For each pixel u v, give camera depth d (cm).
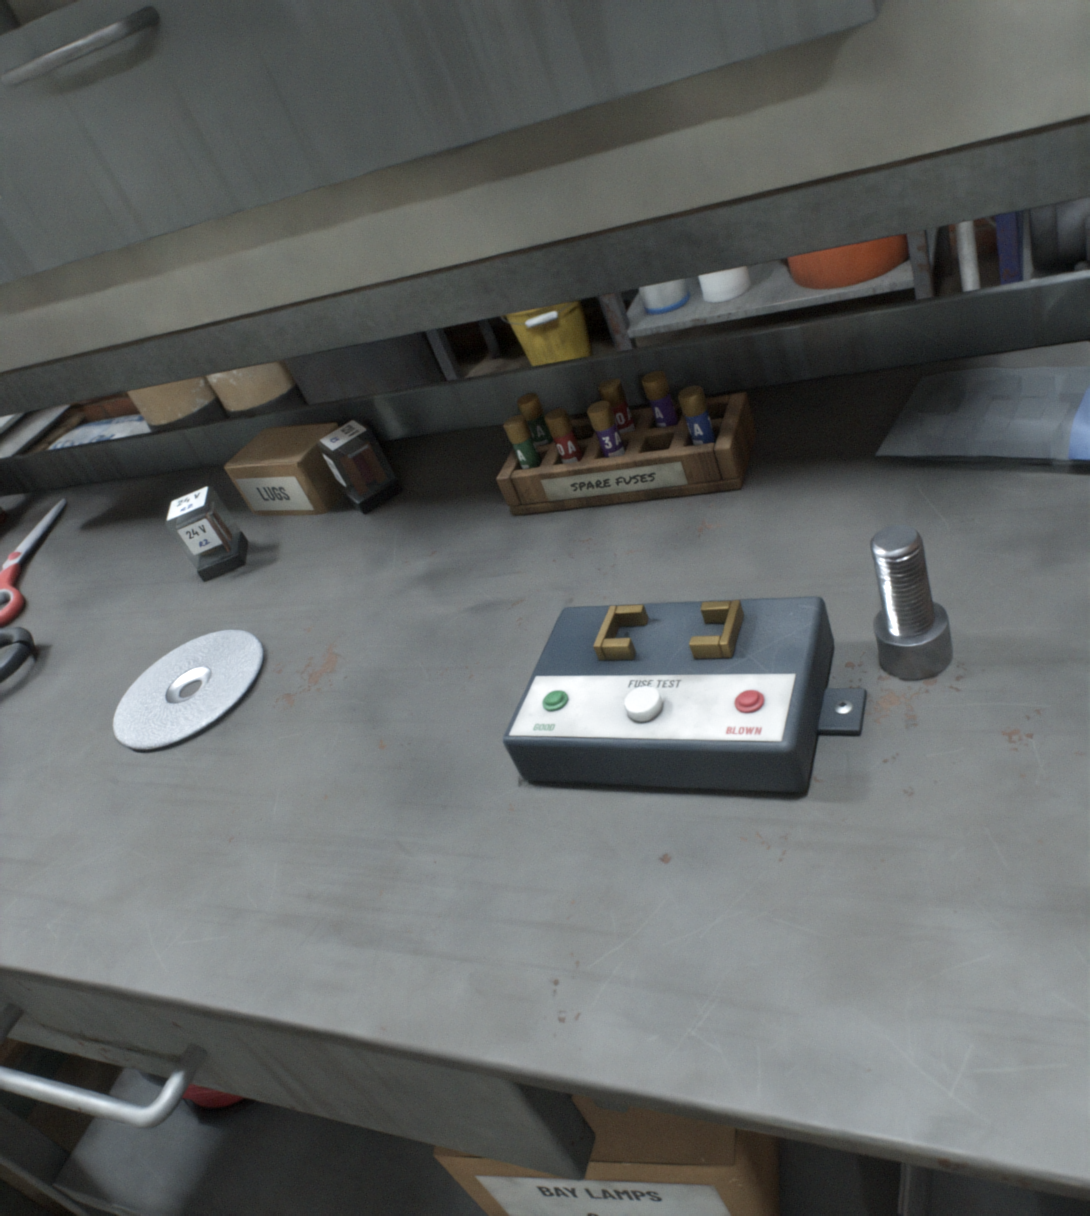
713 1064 33.2
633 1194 83.1
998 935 33.2
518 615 56.2
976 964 32.7
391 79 50.9
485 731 49.7
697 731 40.6
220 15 51.7
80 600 77.5
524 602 56.9
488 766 47.7
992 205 57.2
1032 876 34.3
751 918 36.8
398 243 69.4
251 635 63.7
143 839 52.5
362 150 54.0
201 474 88.8
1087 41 49.2
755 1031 33.5
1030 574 45.1
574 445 61.1
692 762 40.8
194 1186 108.7
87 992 46.6
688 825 41.0
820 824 38.8
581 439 63.0
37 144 60.8
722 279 230.8
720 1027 34.0
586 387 70.7
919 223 59.2
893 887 35.8
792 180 58.1
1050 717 38.9
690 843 40.3
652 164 60.1
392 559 65.8
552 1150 42.3
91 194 61.9
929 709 41.2
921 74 52.4
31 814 57.8
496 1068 35.9
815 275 219.9
